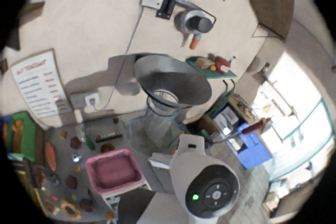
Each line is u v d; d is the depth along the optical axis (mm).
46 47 183
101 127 636
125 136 665
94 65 404
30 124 212
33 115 254
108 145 546
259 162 1206
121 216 67
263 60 1469
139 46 472
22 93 142
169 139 761
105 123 671
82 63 357
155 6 319
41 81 231
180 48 617
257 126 281
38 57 166
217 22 577
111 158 430
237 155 1620
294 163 826
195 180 84
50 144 302
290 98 1084
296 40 706
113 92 589
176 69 533
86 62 368
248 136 1442
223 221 631
